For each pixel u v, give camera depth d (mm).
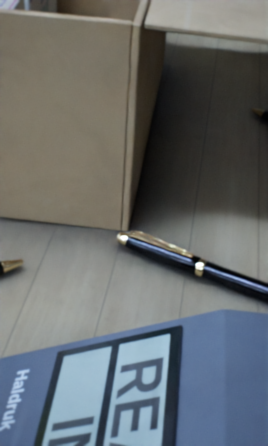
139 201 508
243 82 690
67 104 423
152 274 441
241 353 274
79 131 433
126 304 417
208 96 660
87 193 461
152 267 447
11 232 469
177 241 471
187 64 720
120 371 286
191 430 250
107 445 256
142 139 514
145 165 550
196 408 257
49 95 421
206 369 271
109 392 279
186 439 247
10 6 504
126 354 293
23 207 474
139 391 272
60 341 389
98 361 296
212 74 702
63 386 292
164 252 443
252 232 484
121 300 420
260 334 284
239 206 510
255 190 529
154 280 437
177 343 286
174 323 300
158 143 580
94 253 455
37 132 438
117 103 419
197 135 595
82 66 407
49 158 448
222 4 425
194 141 586
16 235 467
